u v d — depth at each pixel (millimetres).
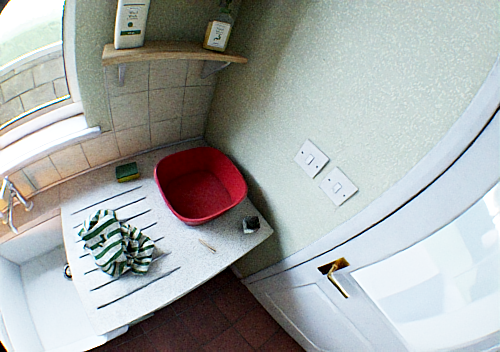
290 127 492
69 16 143
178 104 628
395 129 289
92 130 408
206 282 1172
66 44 206
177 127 716
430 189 261
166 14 323
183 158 636
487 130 127
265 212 718
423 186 265
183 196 622
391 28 202
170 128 692
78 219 384
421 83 211
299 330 925
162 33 368
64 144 337
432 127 225
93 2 143
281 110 493
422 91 216
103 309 271
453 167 209
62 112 351
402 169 301
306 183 517
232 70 579
